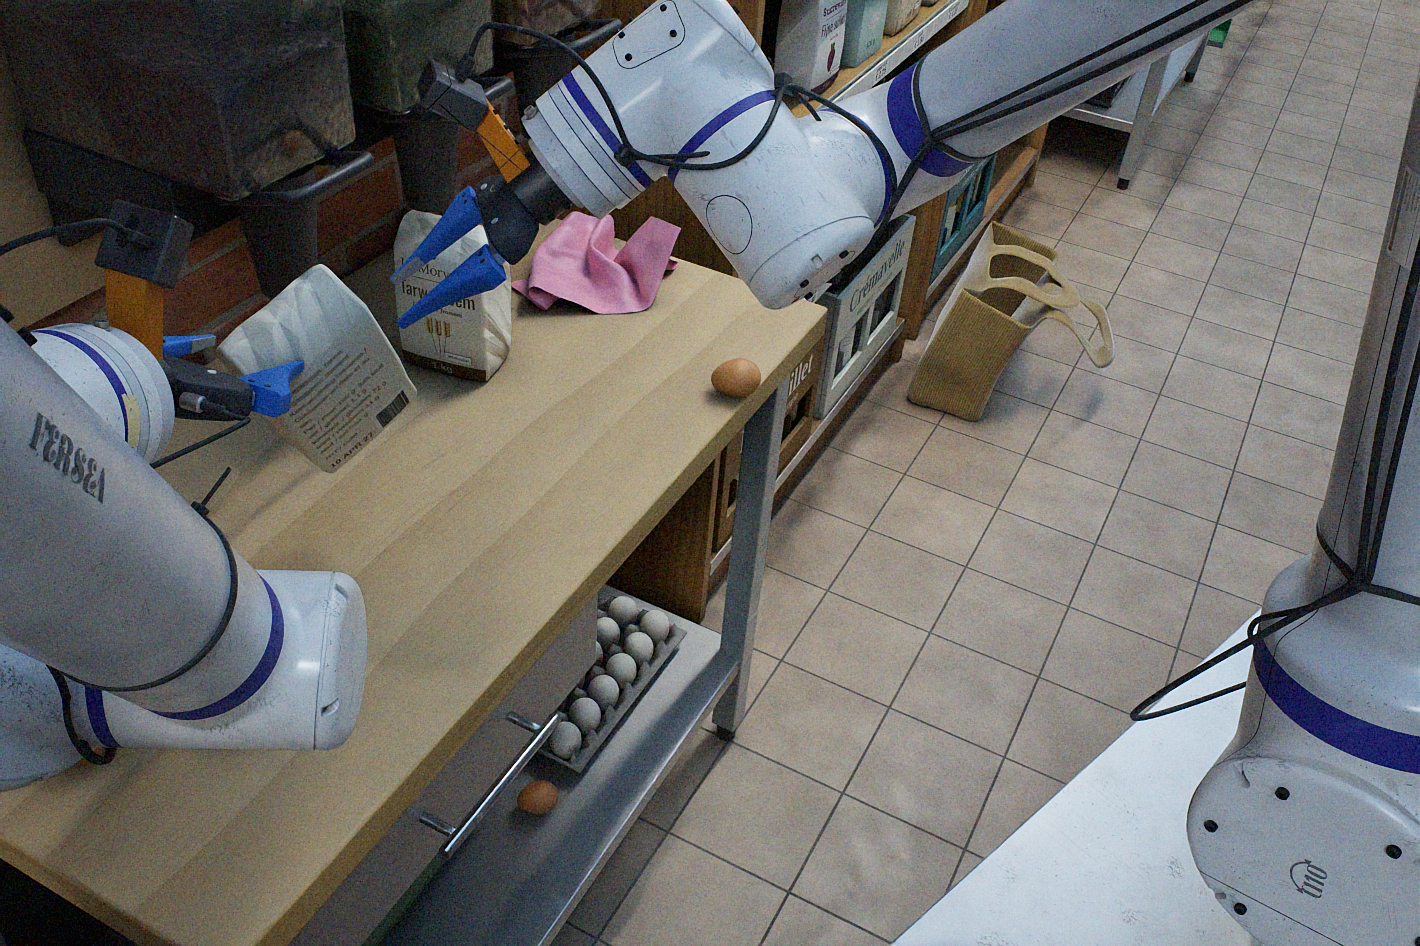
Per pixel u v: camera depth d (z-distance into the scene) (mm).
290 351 906
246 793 931
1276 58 4684
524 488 1224
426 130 1166
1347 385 2962
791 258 866
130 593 462
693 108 873
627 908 1765
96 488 412
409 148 1181
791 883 1816
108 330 739
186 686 571
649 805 1902
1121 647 2235
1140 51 727
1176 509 2552
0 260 1084
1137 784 1022
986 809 1942
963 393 2706
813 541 2396
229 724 662
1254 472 2669
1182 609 2323
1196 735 1067
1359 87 4510
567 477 1242
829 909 1787
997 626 2254
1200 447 2725
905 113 908
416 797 982
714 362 1418
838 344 2409
